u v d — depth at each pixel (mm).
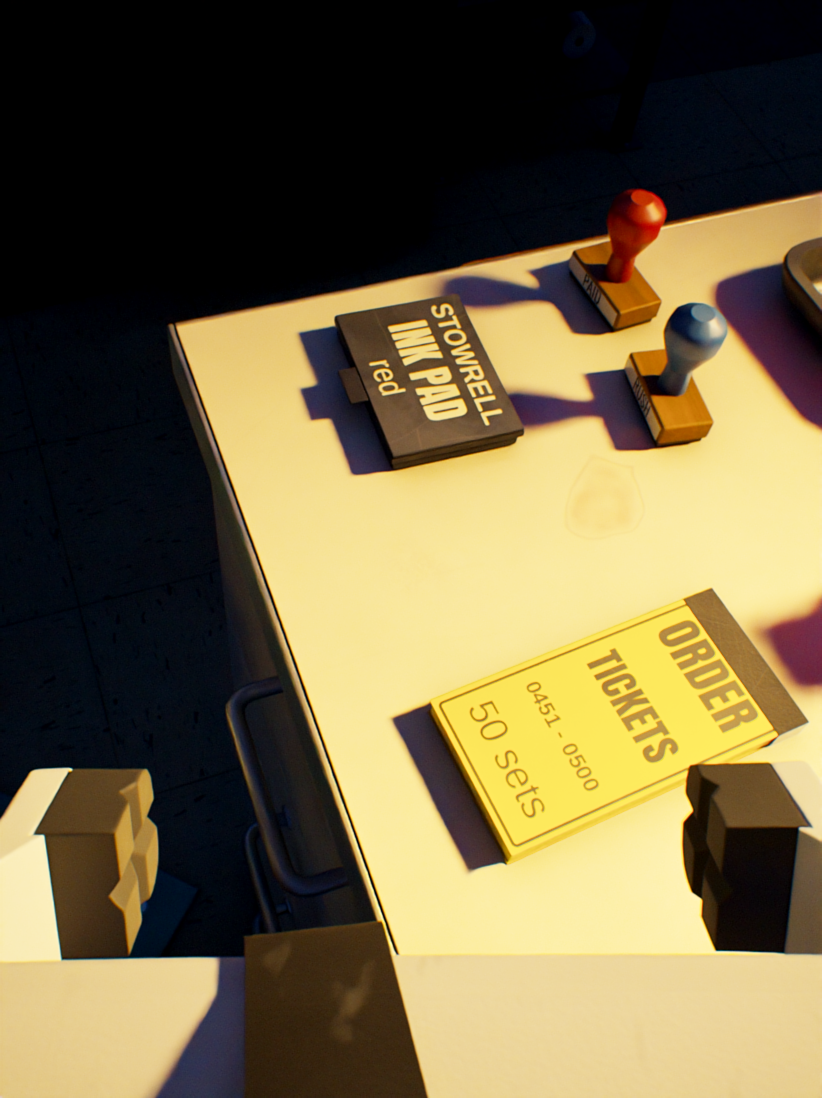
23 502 1629
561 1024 86
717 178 2177
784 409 599
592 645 494
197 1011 88
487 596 518
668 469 569
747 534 550
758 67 2392
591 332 620
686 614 507
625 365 595
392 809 457
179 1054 84
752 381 608
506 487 554
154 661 1502
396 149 1764
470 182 2114
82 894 130
